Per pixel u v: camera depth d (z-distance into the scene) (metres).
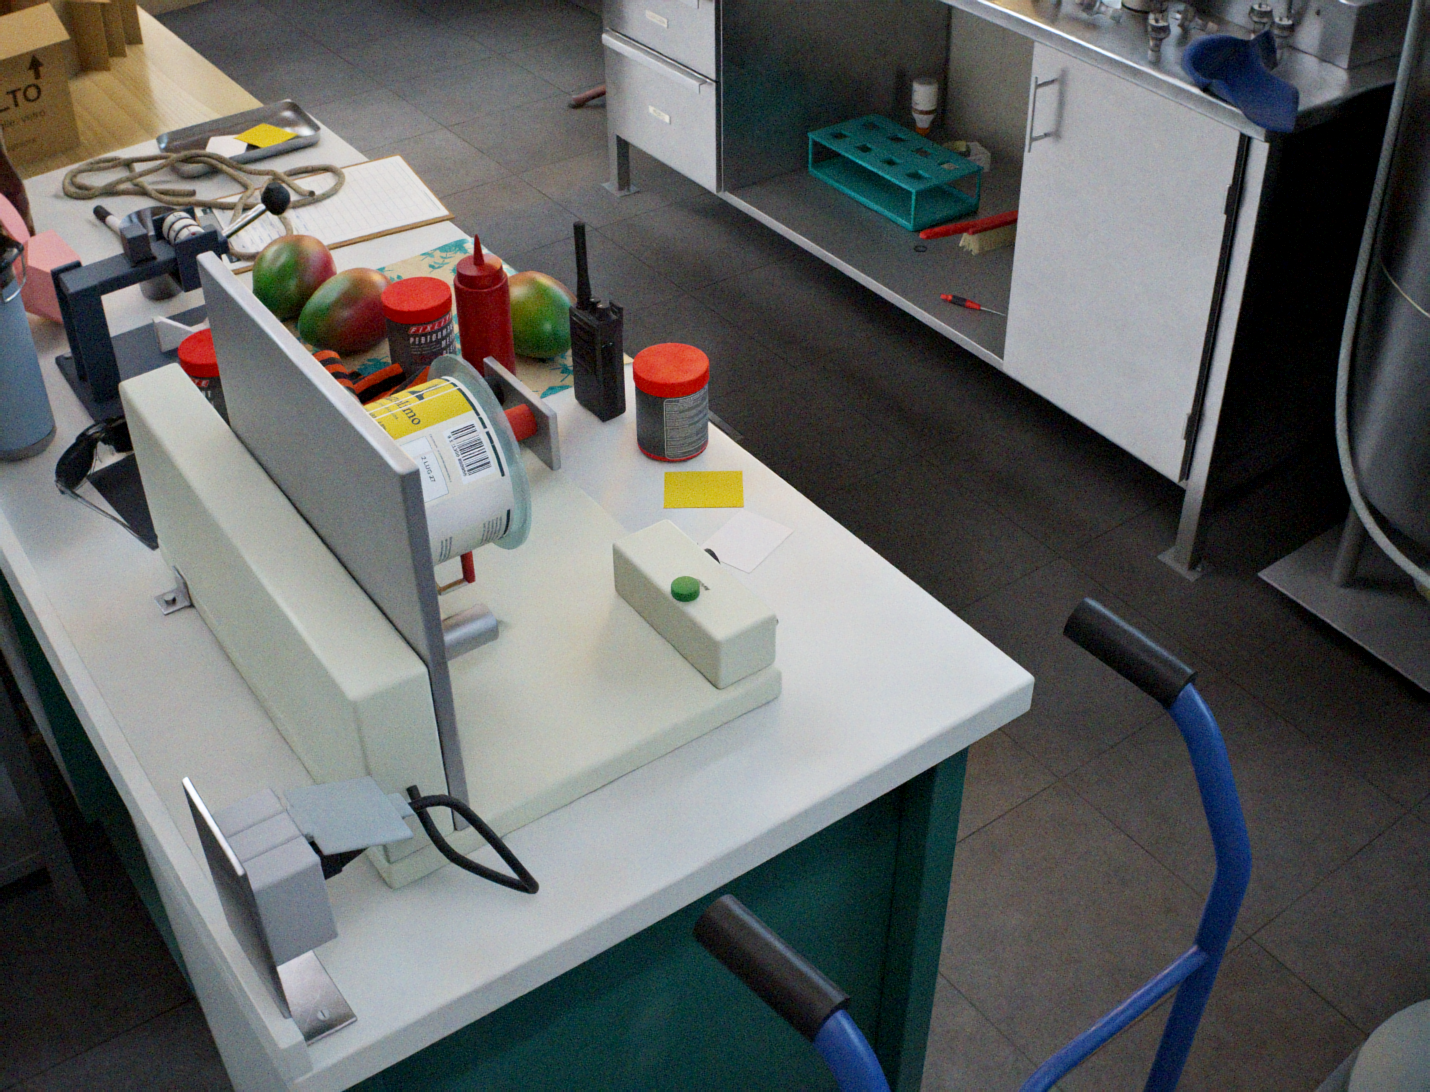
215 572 1.319
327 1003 1.120
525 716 1.312
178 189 2.149
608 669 1.356
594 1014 1.373
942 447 3.236
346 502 1.132
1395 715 2.617
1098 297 2.819
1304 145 2.535
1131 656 1.046
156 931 2.290
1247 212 2.488
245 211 2.100
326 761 1.223
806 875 1.460
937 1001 2.196
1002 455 3.214
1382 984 2.187
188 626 1.448
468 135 4.455
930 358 3.501
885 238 3.555
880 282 3.398
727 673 1.326
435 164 4.309
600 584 1.443
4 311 1.557
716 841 1.246
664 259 3.861
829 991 0.842
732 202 3.739
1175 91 2.458
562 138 4.425
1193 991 1.148
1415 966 2.209
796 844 1.423
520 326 1.744
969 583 2.903
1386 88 2.476
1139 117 2.575
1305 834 2.417
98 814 2.218
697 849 1.240
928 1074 2.102
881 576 1.496
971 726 1.363
